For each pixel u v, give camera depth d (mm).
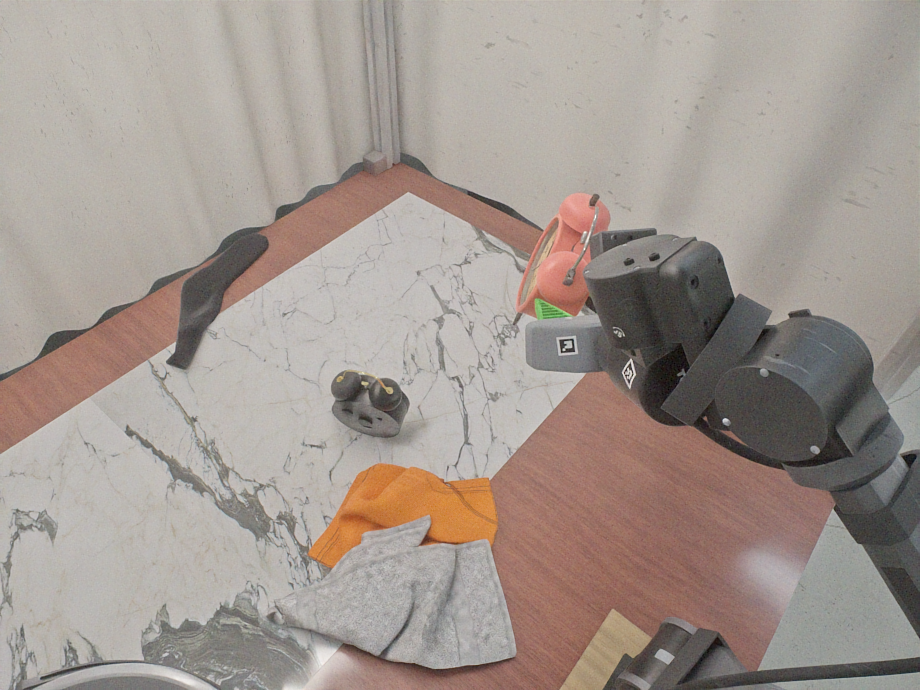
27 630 747
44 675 501
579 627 757
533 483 887
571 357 456
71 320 1057
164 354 1038
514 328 1088
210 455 910
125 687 508
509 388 1000
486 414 965
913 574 310
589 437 941
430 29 1189
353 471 895
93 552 811
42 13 826
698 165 1006
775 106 879
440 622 738
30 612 760
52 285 999
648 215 1103
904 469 321
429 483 862
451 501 855
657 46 942
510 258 1214
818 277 990
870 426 310
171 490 872
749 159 944
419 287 1155
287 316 1101
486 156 1280
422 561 771
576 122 1080
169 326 1082
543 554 818
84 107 921
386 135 1357
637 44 950
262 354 1041
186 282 1146
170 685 497
